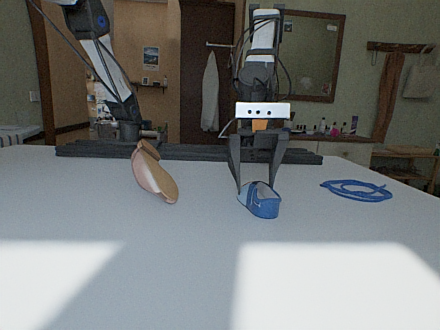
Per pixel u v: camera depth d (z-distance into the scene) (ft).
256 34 2.062
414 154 7.631
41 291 0.860
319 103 7.925
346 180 2.285
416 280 1.019
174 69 14.405
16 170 2.152
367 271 1.058
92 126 27.847
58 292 0.859
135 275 0.966
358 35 7.545
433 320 0.846
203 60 9.712
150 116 16.670
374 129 8.132
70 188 1.813
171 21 13.834
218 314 0.808
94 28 2.179
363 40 7.589
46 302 0.817
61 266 0.989
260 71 1.593
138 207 1.559
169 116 14.972
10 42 5.980
